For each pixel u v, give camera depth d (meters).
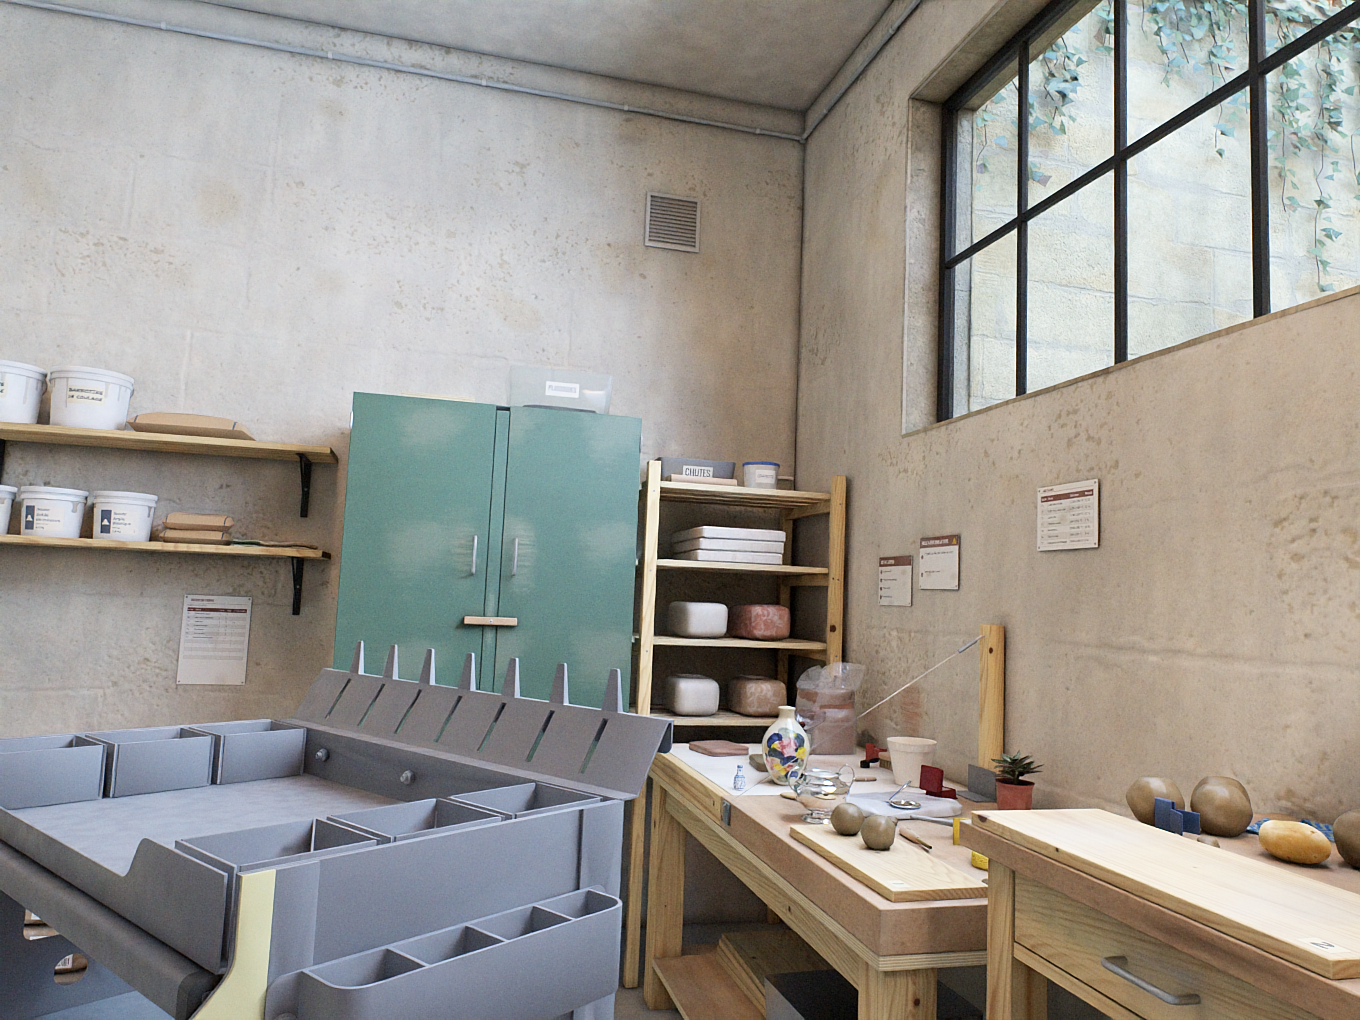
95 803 0.994
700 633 3.184
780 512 3.767
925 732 2.695
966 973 2.419
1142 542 1.919
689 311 3.754
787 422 3.824
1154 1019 1.064
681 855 2.851
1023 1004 1.318
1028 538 2.286
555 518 2.999
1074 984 1.195
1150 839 1.260
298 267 3.382
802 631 3.625
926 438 2.799
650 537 3.079
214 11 3.379
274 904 0.600
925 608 2.740
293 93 3.428
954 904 1.458
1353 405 1.490
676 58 3.597
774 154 3.906
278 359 3.339
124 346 3.215
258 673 3.239
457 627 2.894
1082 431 2.120
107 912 0.691
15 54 3.202
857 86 3.458
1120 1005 1.119
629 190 3.730
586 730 0.963
